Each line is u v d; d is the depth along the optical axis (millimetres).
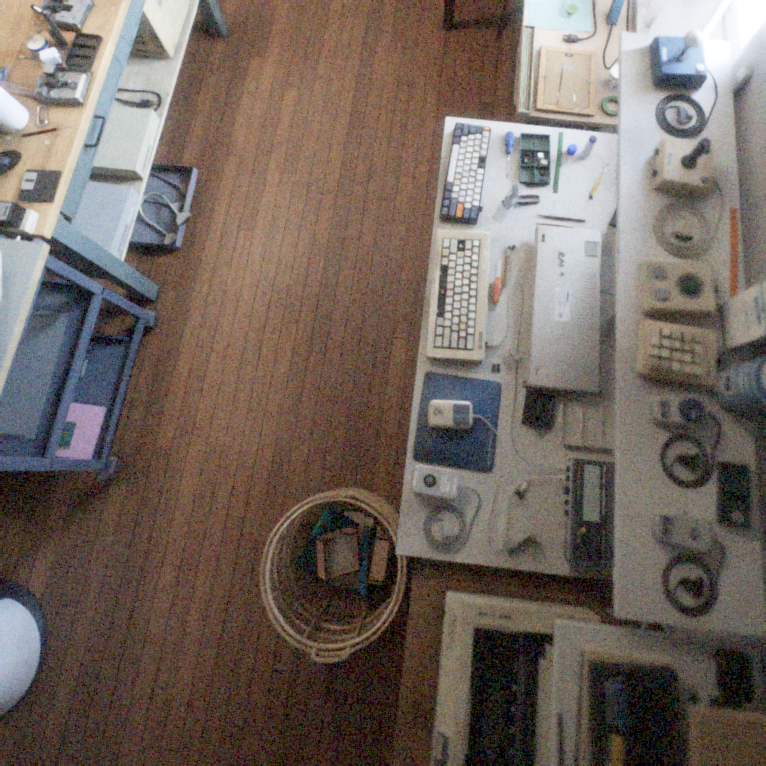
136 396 2182
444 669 1244
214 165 2487
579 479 1358
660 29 1472
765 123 1161
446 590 1355
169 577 1993
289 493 2080
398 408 2176
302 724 1865
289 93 2603
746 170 1215
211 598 1974
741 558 984
